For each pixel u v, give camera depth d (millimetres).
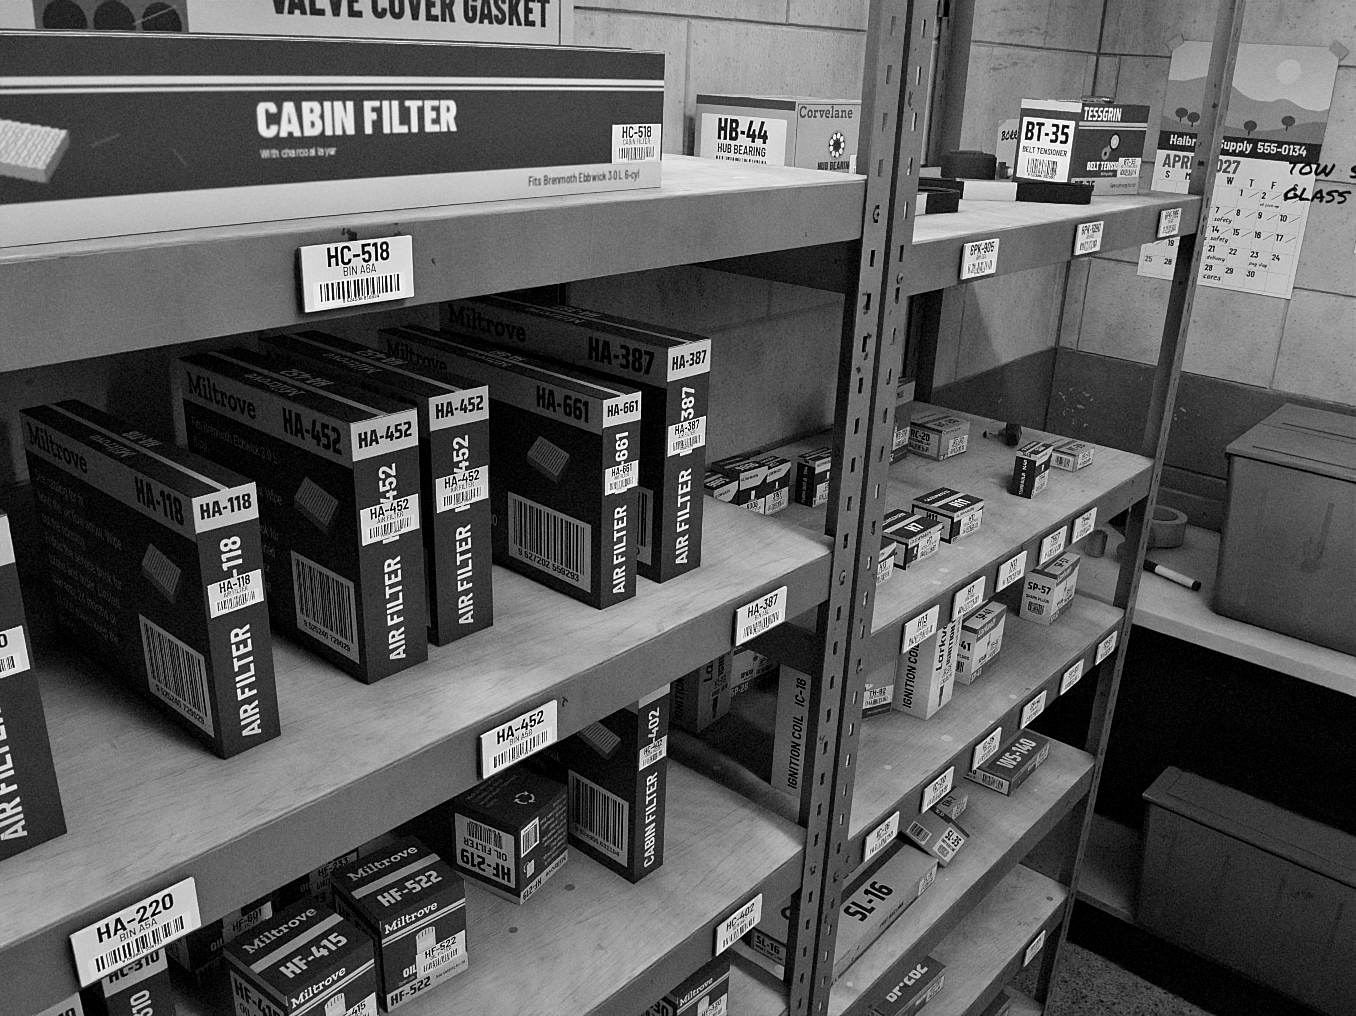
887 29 941
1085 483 1682
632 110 803
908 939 1561
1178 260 1710
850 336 1070
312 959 909
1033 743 1967
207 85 571
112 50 532
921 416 1792
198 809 693
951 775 1469
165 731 771
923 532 1375
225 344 1070
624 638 923
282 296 603
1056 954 2120
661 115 827
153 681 786
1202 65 2171
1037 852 2497
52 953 599
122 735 763
